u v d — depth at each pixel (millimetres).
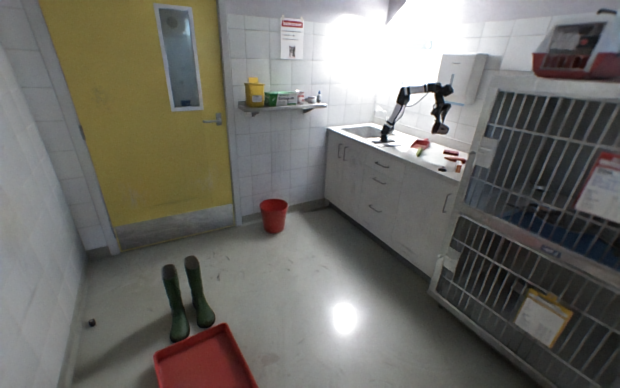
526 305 1417
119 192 2247
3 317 1093
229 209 2777
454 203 1690
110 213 2277
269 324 1861
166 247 2536
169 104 2169
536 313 1386
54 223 1772
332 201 3135
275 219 2710
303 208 3214
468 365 1661
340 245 2666
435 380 1576
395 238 2387
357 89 2917
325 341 1766
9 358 1081
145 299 2003
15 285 1213
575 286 1852
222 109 2372
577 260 1236
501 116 1481
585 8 1604
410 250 2264
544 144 1843
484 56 2025
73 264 1946
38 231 1530
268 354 1674
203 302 1882
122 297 2011
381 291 2162
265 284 2183
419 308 2026
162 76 2075
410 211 2188
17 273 1246
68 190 2072
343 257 2510
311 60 2560
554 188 1844
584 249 1289
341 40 2619
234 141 2517
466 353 1728
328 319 1915
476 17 2073
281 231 2832
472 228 1836
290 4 2293
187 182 2476
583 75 1199
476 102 2174
